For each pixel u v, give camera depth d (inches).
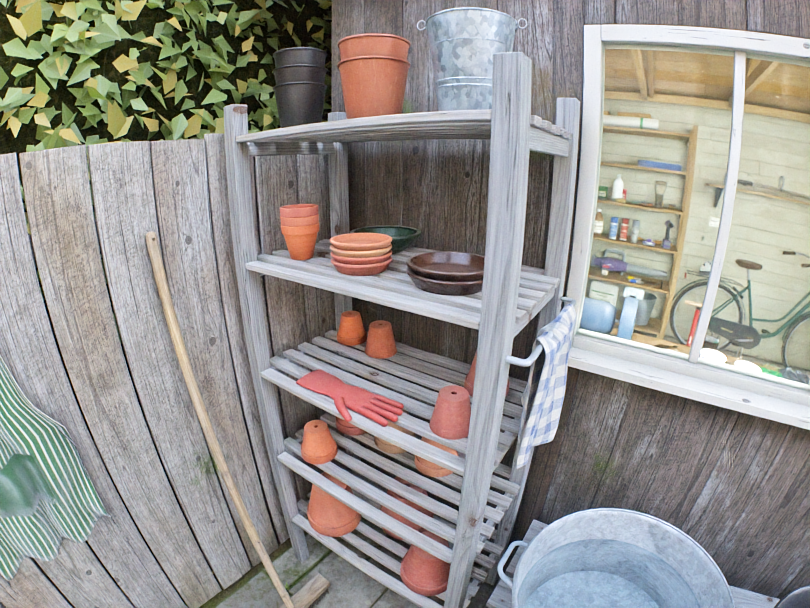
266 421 45.15
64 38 26.74
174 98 42.82
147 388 35.29
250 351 42.20
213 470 43.89
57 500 26.00
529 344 41.10
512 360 24.21
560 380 30.48
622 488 38.54
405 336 51.19
